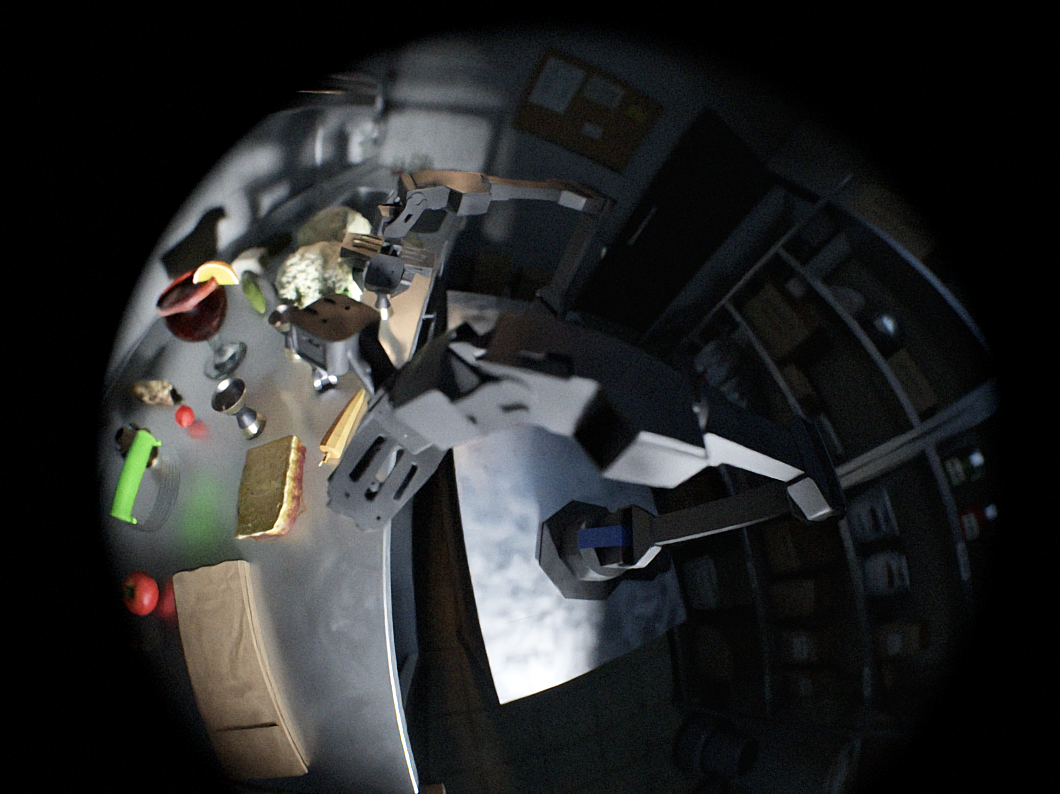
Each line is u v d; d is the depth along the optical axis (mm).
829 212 669
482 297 758
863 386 763
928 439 354
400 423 132
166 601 119
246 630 164
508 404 123
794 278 988
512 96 639
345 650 226
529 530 519
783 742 802
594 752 942
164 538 143
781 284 841
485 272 1456
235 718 108
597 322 2117
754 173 847
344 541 277
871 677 399
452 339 148
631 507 441
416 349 807
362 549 284
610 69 490
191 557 162
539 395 120
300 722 159
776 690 739
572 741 942
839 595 752
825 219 1384
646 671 1233
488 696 929
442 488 1037
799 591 790
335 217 339
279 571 225
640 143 914
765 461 159
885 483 685
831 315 742
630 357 132
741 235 1460
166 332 181
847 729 384
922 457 420
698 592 1302
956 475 292
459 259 1617
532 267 1649
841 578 833
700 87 499
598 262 1388
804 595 771
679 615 570
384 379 149
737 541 1436
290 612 213
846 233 532
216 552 186
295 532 252
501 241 1547
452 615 1029
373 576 277
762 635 843
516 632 429
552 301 590
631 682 1178
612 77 533
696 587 1316
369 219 805
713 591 1220
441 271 795
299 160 324
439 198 237
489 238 1509
